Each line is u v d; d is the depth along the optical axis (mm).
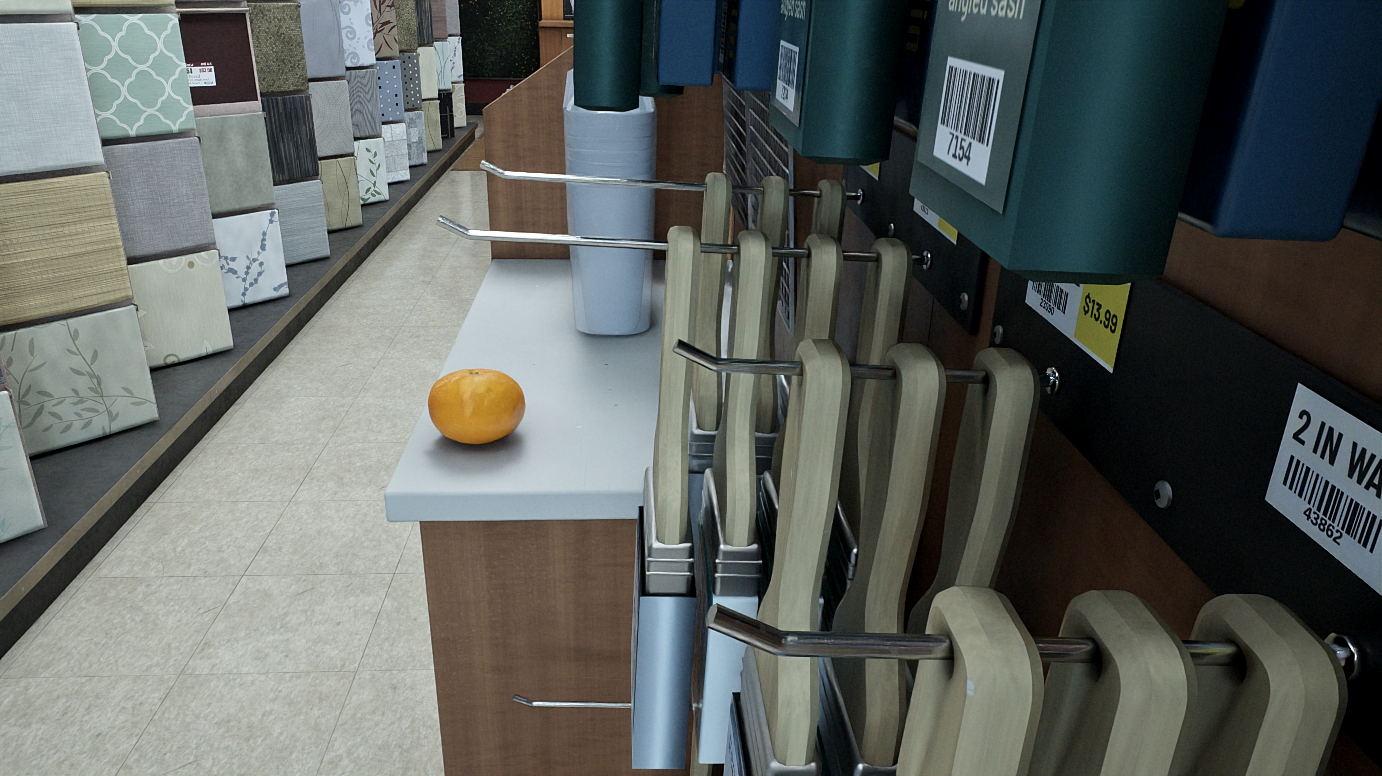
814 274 405
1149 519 244
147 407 2318
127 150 2447
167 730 1578
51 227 2063
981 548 301
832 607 459
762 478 496
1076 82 112
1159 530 239
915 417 281
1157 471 240
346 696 1661
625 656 733
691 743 770
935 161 147
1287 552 193
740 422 432
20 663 1720
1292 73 114
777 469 474
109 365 2226
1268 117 116
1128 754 163
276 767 1511
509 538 687
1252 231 121
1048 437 310
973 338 378
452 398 702
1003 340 338
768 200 523
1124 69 112
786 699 305
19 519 1849
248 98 3007
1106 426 266
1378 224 127
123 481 2102
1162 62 112
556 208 1193
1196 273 230
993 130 124
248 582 1961
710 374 537
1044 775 189
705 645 452
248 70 2984
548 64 1127
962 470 310
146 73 2430
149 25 2407
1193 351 225
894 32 226
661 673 446
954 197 139
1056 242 119
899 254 406
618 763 774
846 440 461
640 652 442
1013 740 160
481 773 770
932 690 177
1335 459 179
